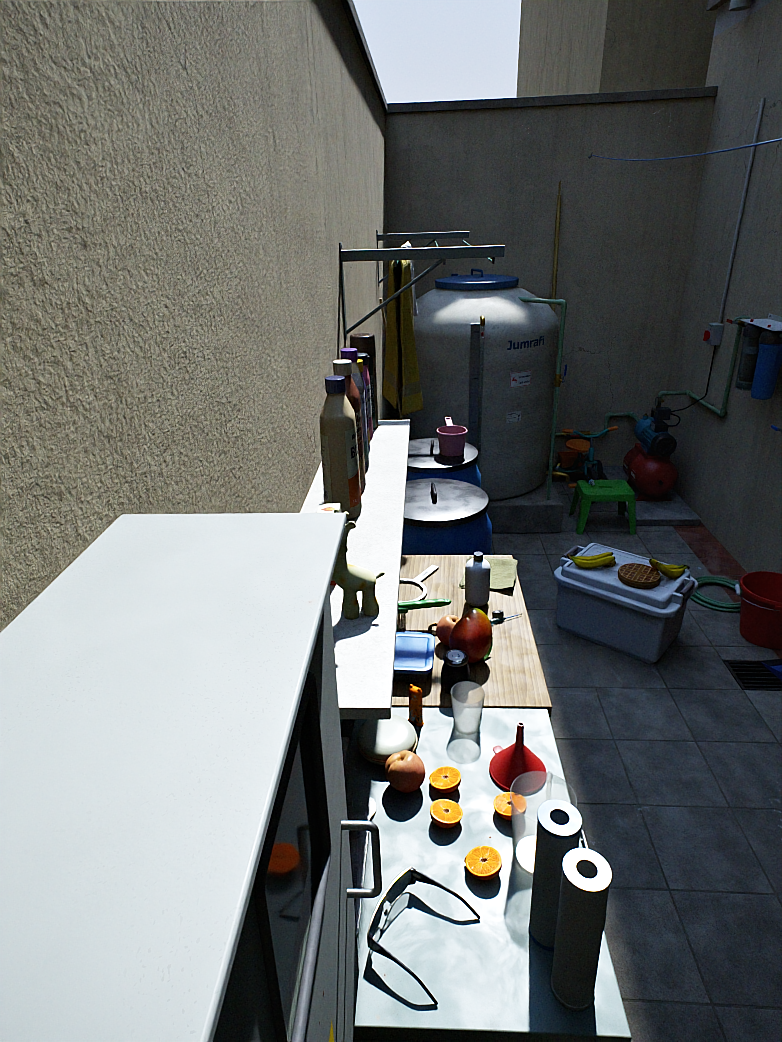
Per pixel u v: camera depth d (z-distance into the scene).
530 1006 0.951
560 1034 0.921
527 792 1.284
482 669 1.637
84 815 0.257
